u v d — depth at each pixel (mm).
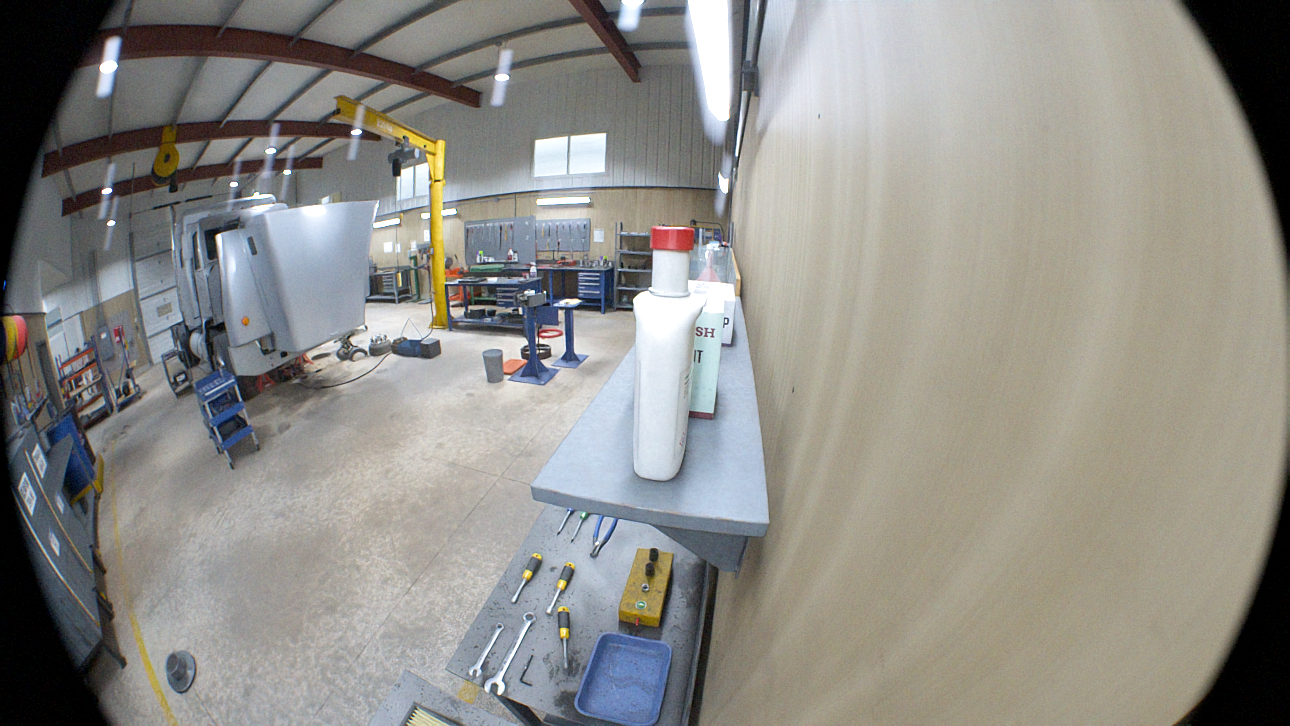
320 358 4788
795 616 227
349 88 4253
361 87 4446
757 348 808
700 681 693
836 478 220
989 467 76
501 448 3060
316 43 2289
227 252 1913
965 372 97
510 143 7102
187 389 3033
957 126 85
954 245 103
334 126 5725
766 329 682
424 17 2930
